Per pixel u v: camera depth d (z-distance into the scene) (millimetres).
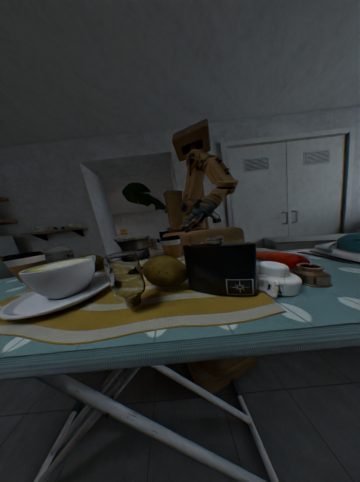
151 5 489
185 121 1030
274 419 436
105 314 146
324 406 453
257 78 778
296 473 340
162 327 116
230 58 670
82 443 429
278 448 380
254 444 391
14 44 547
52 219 1204
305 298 137
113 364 96
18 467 396
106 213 1429
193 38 586
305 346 94
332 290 146
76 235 1233
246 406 474
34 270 175
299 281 141
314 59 714
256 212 1210
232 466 291
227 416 454
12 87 692
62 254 347
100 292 207
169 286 188
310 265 173
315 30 602
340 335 96
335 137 1101
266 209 1206
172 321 122
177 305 149
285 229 1242
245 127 1080
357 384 501
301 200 1194
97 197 1303
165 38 576
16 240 1229
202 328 111
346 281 161
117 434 440
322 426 411
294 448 377
